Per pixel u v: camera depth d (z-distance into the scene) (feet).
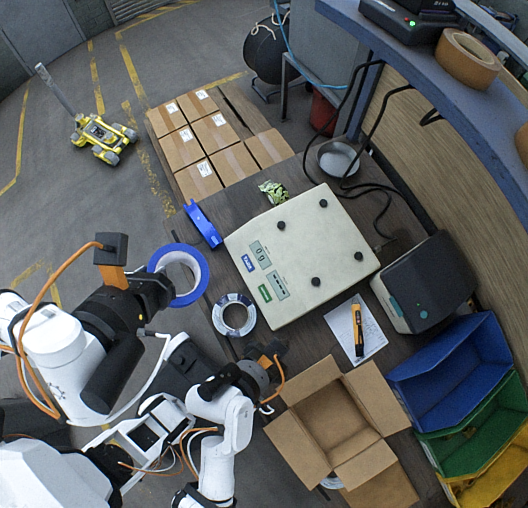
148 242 5.669
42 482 0.741
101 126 6.153
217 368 4.540
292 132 6.475
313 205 2.557
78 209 5.957
